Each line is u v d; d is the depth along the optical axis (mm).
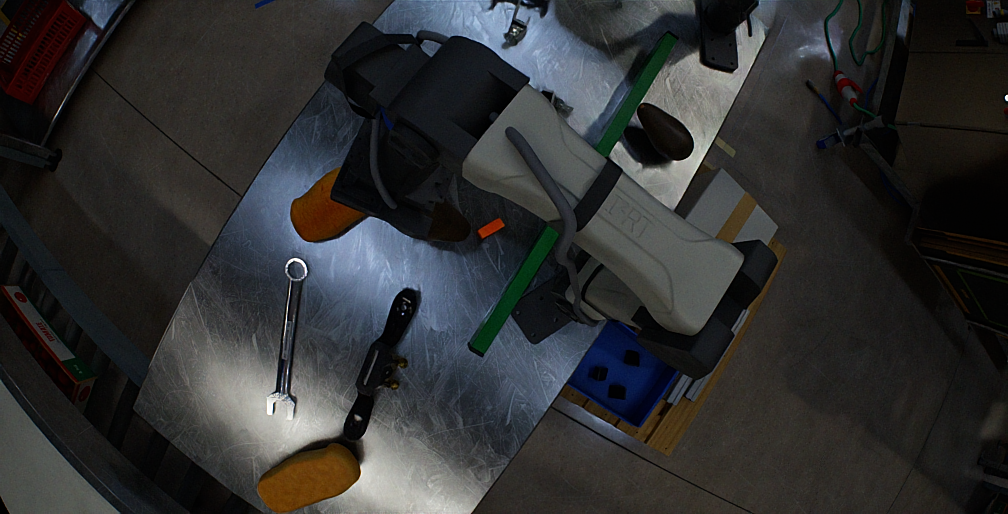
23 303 821
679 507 1594
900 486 1771
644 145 790
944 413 1834
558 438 1548
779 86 1734
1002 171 1028
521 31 752
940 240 1376
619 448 1573
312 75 1497
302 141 717
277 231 705
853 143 1510
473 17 763
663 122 725
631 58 797
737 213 1214
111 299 1355
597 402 1271
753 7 698
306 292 707
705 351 293
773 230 1228
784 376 1674
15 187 1286
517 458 1527
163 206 1405
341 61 324
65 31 1207
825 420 1699
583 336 760
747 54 833
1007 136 916
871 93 1820
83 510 524
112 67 1383
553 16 782
